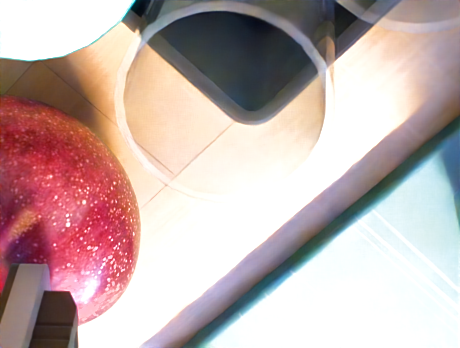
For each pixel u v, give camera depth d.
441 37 0.236
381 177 0.254
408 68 0.241
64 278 0.220
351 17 0.194
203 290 0.274
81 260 0.220
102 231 0.222
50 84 0.251
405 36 0.237
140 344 0.284
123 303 0.279
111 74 0.248
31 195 0.215
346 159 0.253
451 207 0.248
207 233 0.266
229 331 0.270
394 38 0.238
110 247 0.225
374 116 0.247
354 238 0.254
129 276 0.236
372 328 0.266
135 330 0.282
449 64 0.239
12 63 0.249
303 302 0.264
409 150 0.250
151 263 0.272
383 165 0.253
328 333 0.268
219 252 0.268
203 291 0.274
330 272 0.259
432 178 0.245
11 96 0.231
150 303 0.278
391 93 0.244
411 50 0.239
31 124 0.222
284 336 0.269
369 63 0.241
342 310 0.264
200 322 0.279
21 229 0.214
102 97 0.251
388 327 0.265
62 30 0.138
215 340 0.272
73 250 0.218
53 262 0.217
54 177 0.217
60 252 0.217
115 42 0.244
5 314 0.195
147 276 0.274
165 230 0.267
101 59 0.246
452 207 0.248
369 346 0.268
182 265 0.271
